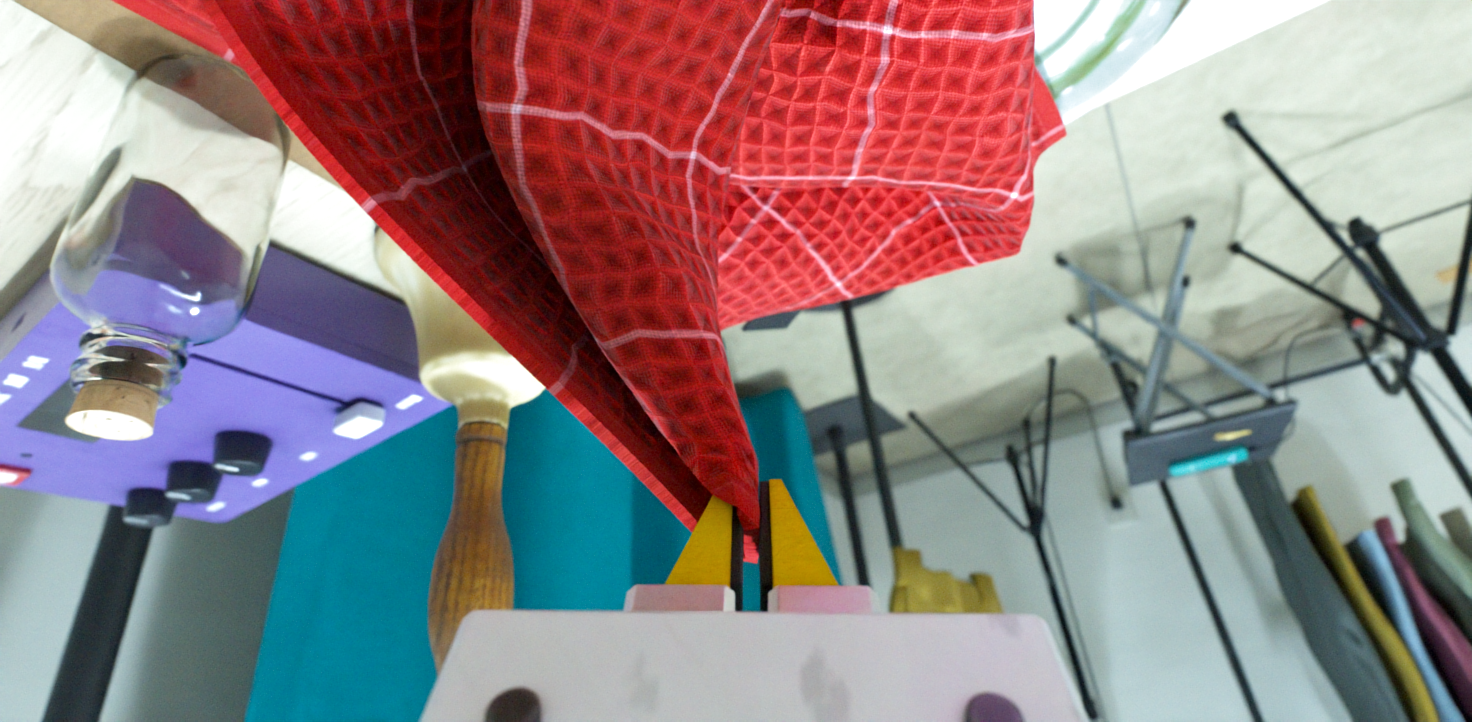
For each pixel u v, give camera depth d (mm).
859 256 259
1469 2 1169
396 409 319
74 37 196
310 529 824
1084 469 2406
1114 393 2387
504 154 139
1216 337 2109
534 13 131
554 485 1072
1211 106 1311
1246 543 2105
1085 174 1437
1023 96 186
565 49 135
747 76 163
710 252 176
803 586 115
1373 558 1554
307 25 138
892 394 2224
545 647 90
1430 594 1650
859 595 114
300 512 784
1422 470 1959
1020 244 237
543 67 134
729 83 161
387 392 305
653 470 154
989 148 192
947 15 164
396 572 950
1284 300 1959
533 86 135
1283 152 1439
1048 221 1556
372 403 312
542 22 131
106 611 639
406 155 153
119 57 198
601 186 143
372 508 964
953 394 2269
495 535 238
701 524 136
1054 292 1807
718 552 128
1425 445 1974
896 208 256
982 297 1794
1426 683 1453
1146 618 2169
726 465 143
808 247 244
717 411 146
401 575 953
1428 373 2025
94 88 210
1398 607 1493
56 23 188
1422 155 1490
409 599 947
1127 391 1963
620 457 152
